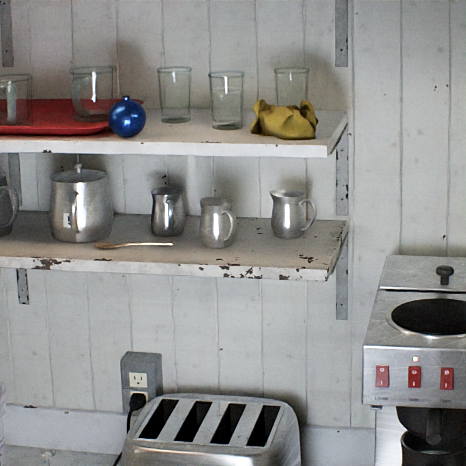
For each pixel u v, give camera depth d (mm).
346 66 2094
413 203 2148
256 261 1953
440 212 2143
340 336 2246
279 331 2266
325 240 2058
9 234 2133
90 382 2373
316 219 2186
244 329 2278
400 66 2084
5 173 2124
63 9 2167
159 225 2091
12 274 2338
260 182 2191
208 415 2116
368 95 2108
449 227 2148
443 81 2076
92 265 1979
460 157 2108
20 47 2203
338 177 2153
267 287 2245
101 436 2383
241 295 2260
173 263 1952
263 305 2257
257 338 2278
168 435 2040
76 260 1982
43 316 2351
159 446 2002
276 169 2178
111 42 2168
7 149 1950
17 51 2206
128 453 2015
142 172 2228
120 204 2254
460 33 2046
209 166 2200
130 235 2111
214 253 1999
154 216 2095
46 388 2396
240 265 1934
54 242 2079
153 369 2280
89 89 2201
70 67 2196
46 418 2396
